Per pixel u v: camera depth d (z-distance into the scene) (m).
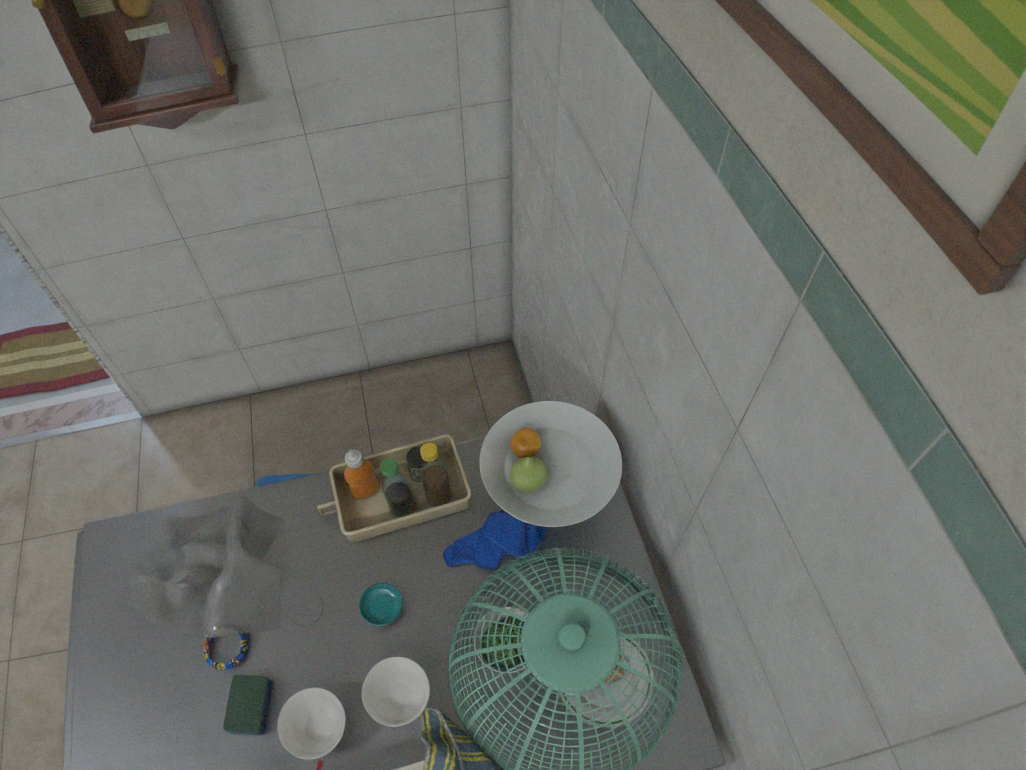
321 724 1.128
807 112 0.605
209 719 1.141
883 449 0.595
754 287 0.766
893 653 0.629
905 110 0.468
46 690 1.854
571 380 1.756
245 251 1.943
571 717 1.137
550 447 1.359
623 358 1.297
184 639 1.223
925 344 0.521
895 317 0.550
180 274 1.948
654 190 0.985
